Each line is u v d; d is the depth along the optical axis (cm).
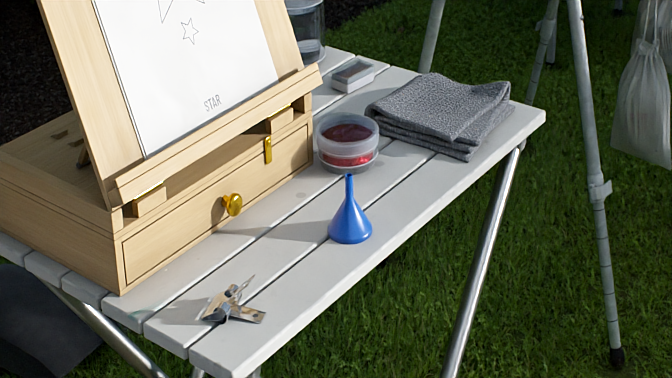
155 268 111.8
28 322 230.4
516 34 386.5
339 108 143.6
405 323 242.5
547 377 224.6
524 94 341.0
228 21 118.7
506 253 266.4
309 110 128.0
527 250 265.6
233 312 104.9
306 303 106.4
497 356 229.5
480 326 240.5
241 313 104.8
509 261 262.0
